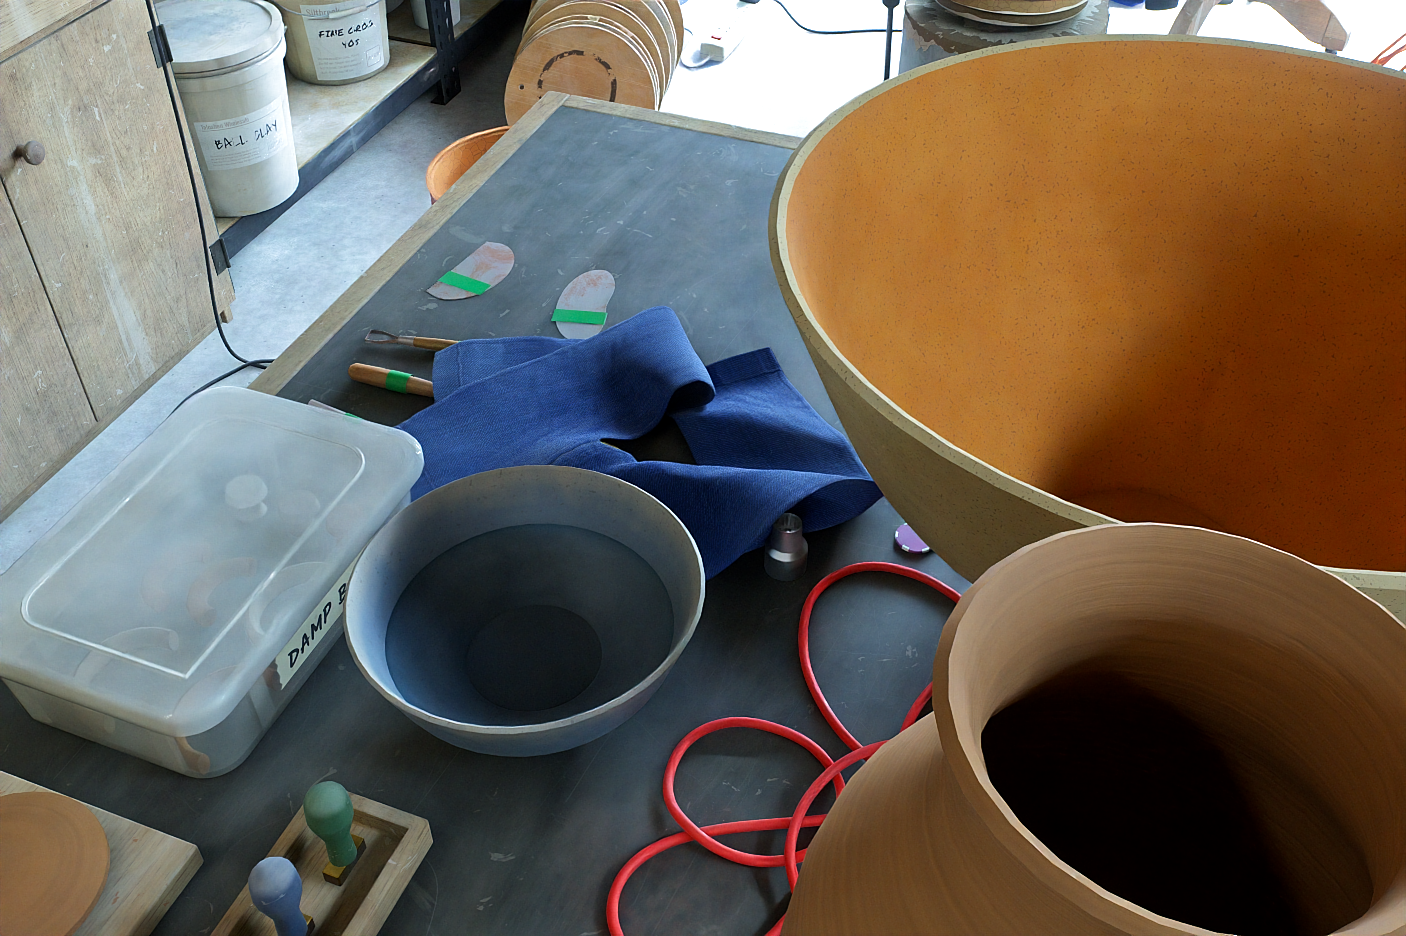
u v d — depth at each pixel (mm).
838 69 3243
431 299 1201
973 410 953
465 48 3133
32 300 1988
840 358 676
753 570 955
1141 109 971
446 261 1246
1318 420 944
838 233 864
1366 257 943
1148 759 490
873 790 415
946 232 957
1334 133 941
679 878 774
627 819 803
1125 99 969
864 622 919
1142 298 999
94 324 2120
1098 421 995
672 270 1236
